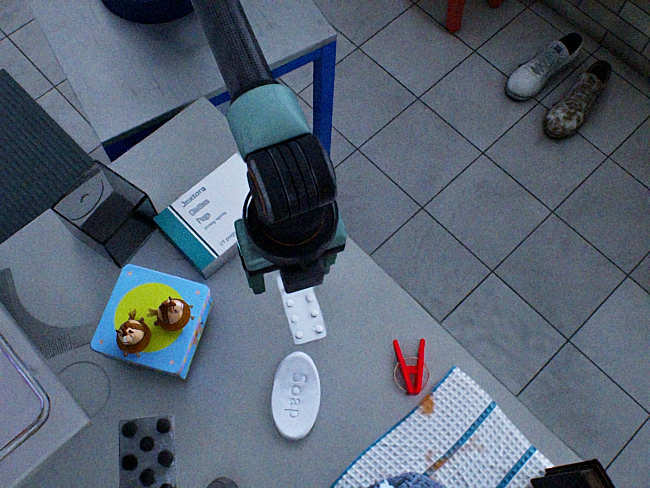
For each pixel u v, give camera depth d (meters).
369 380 0.735
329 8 2.036
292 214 0.405
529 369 1.606
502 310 1.664
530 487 0.691
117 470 0.694
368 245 1.728
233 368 0.738
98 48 0.928
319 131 1.166
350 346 0.750
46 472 0.692
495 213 1.770
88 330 0.751
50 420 0.416
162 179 0.830
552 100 1.915
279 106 0.405
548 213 1.772
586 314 1.663
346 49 1.976
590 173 1.823
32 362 0.430
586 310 1.667
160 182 0.828
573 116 1.836
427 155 1.837
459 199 1.785
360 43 1.985
